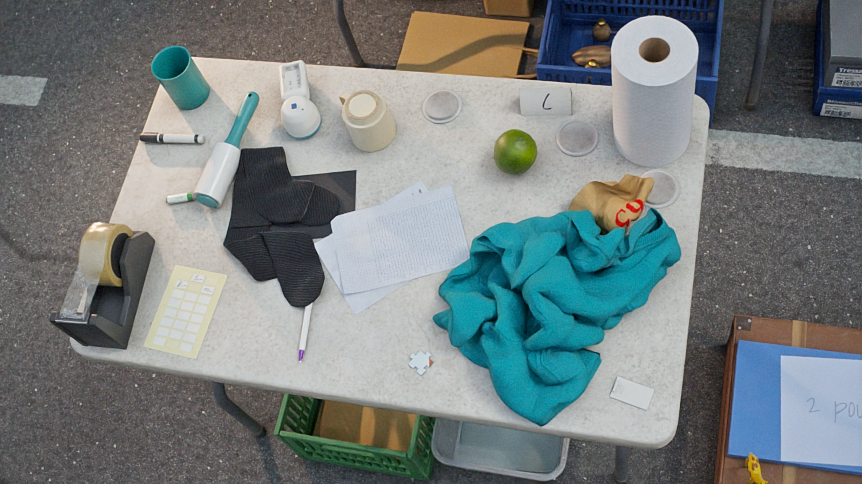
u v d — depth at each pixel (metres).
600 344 1.501
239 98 1.832
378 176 1.703
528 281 1.461
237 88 1.843
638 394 1.455
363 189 1.697
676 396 1.445
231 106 1.827
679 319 1.495
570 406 1.468
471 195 1.653
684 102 1.475
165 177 1.785
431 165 1.693
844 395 1.904
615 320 1.499
